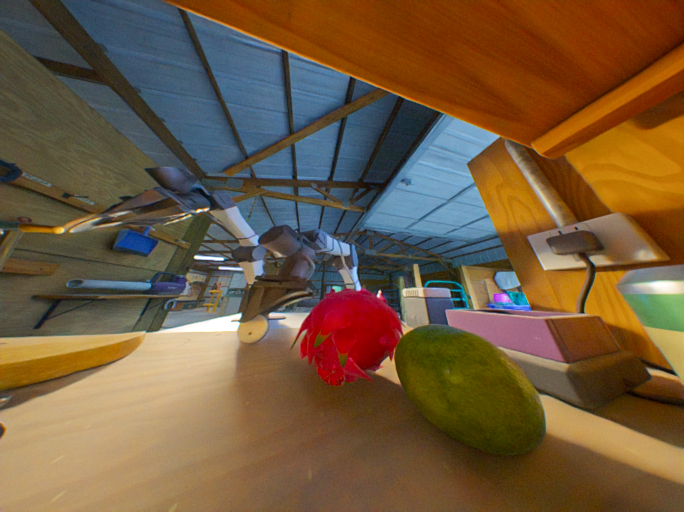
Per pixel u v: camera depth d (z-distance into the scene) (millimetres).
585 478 63
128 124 1453
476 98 182
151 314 1434
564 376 104
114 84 1084
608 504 55
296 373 141
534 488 59
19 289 758
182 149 1665
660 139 176
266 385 122
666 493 58
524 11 126
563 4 123
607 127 185
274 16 130
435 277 6814
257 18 131
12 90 678
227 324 510
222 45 1103
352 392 115
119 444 73
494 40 140
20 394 106
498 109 192
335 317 117
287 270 263
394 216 2598
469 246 5163
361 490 58
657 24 131
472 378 71
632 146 191
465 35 138
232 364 157
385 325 125
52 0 812
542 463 68
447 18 130
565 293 226
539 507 54
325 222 4350
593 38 138
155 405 98
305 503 54
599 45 142
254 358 172
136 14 931
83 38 927
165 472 62
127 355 174
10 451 69
